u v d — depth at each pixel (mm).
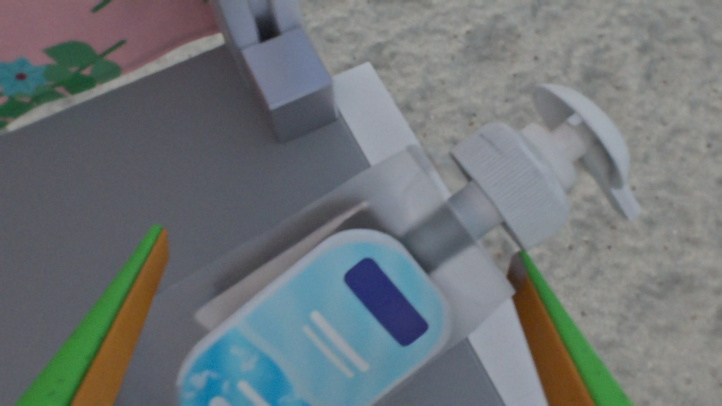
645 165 1190
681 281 1094
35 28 293
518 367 277
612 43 1310
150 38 334
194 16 337
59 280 297
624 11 1344
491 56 1305
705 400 1011
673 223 1139
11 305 293
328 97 306
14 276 299
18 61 307
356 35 1339
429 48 1319
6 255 303
